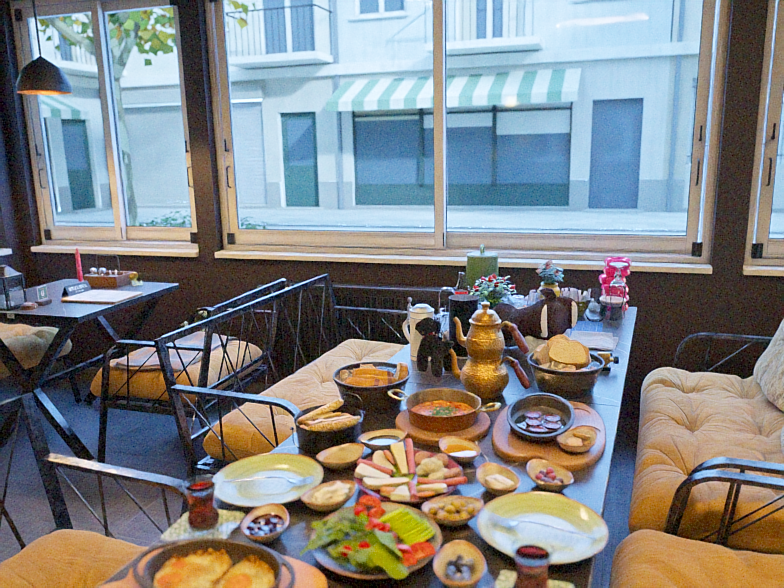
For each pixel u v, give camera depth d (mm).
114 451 3280
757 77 2886
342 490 1310
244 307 2781
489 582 1075
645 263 3211
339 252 3720
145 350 3227
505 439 1554
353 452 1505
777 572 1477
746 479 1608
